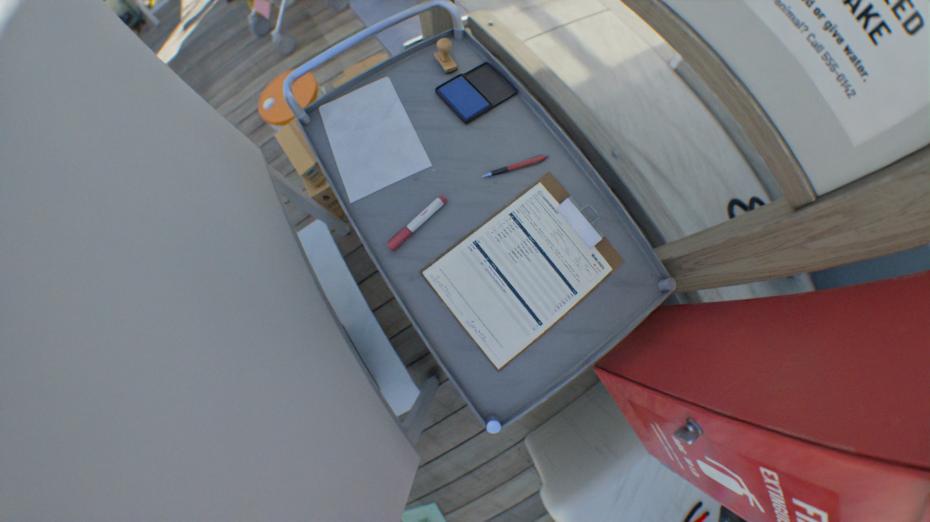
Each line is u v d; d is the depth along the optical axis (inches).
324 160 24.33
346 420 16.96
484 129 24.90
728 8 8.73
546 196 23.50
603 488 26.09
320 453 12.56
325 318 23.67
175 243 10.90
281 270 20.82
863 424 3.54
